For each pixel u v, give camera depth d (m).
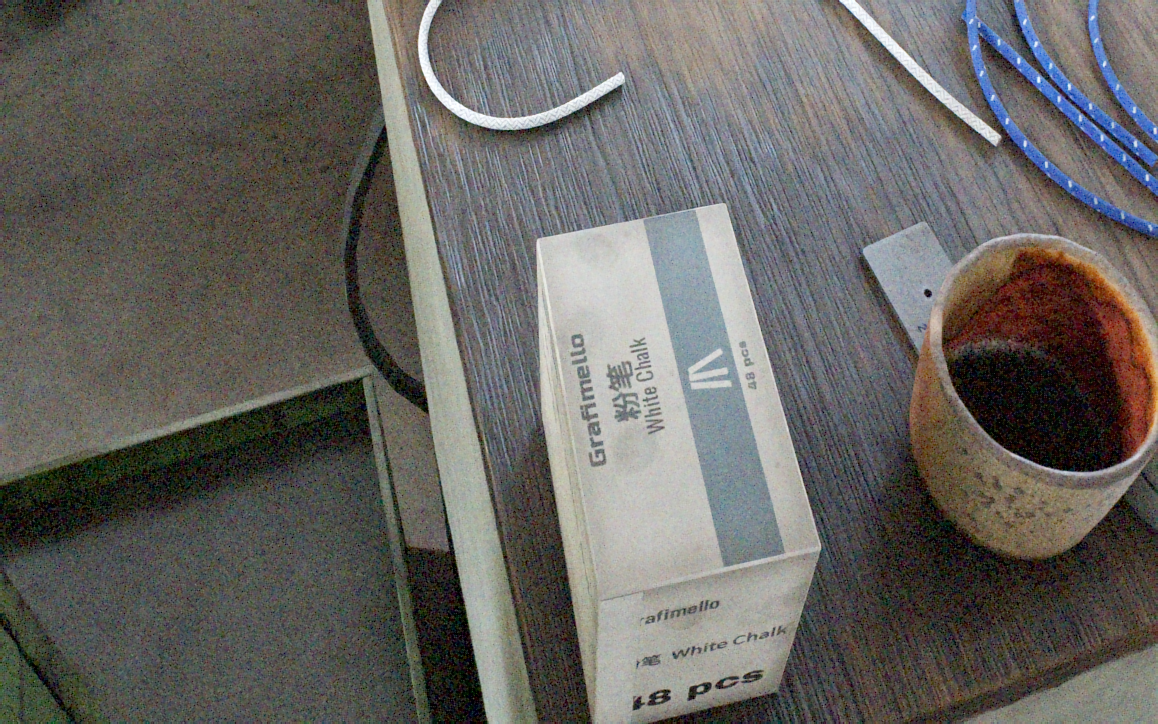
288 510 1.078
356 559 1.056
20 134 1.640
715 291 0.353
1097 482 0.354
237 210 1.579
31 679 0.624
